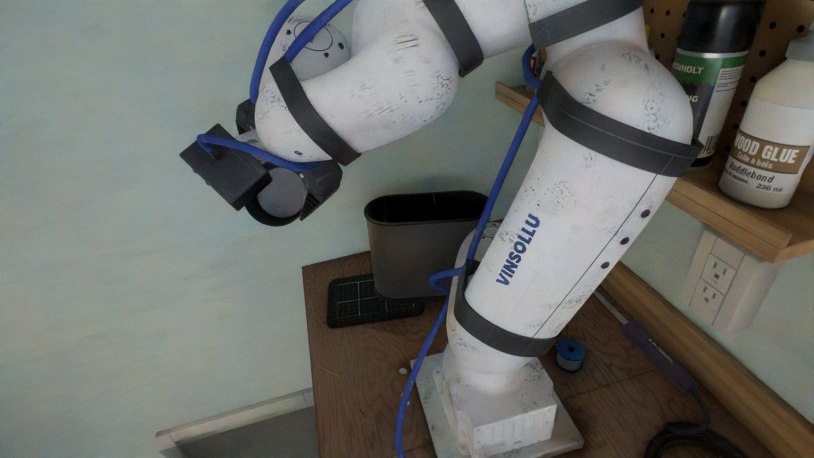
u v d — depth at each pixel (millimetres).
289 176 586
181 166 716
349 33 680
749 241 354
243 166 376
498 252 282
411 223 660
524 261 270
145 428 1011
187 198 748
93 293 793
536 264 267
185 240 788
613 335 663
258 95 328
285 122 309
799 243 336
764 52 404
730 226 368
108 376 902
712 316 509
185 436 1035
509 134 862
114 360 885
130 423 989
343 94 287
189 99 666
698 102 410
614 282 717
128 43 606
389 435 558
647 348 570
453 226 669
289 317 954
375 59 278
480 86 790
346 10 661
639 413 553
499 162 891
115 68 618
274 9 634
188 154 370
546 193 245
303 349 1018
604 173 225
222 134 379
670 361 544
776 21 388
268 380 1040
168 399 983
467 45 287
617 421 547
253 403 1069
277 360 1013
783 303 461
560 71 278
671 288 615
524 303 286
